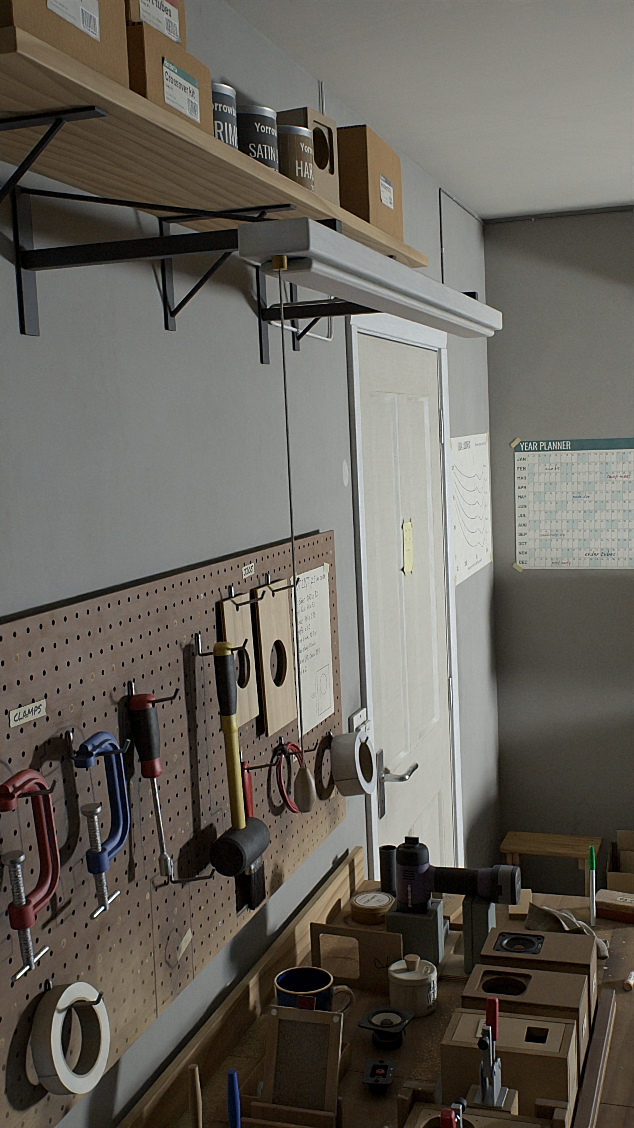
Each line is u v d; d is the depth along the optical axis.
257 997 1.865
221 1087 1.671
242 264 1.911
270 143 1.586
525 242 3.839
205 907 1.691
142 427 1.575
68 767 1.340
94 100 1.061
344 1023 1.837
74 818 1.351
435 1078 1.670
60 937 1.321
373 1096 1.631
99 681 1.408
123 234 1.529
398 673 2.835
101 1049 1.316
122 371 1.524
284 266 1.085
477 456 3.743
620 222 3.743
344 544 2.416
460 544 3.488
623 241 3.746
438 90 2.384
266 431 2.006
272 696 1.905
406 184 2.922
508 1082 1.496
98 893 1.320
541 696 3.995
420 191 3.059
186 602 1.639
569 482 3.883
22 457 1.304
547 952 1.767
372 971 1.939
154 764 1.472
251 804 1.813
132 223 1.553
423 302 1.530
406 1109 1.376
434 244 3.205
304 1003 1.548
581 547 3.896
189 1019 1.698
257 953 1.948
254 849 1.658
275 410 2.047
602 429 3.833
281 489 2.072
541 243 3.824
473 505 3.676
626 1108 1.576
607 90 2.438
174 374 1.669
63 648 1.332
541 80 2.347
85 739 1.376
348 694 2.434
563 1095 1.476
